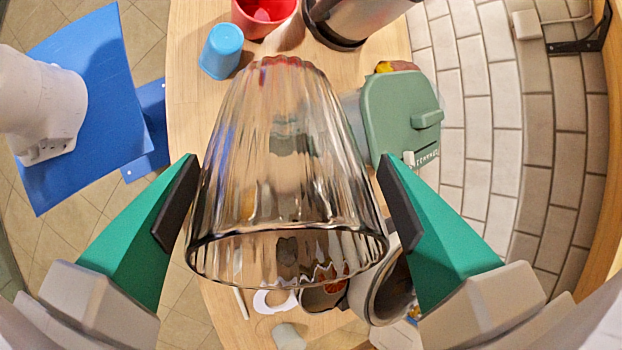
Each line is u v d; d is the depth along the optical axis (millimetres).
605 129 167
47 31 537
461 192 503
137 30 865
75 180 278
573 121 231
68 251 765
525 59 297
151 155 1005
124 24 816
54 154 242
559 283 251
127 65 307
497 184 410
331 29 392
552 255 279
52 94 174
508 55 330
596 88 169
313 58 429
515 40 304
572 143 240
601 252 132
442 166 548
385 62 469
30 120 141
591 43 149
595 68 160
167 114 317
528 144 332
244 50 363
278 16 347
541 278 296
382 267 345
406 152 214
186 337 1155
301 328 492
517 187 365
